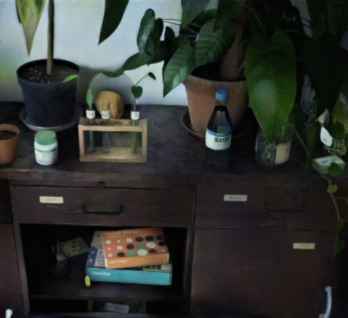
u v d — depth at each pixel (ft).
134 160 5.535
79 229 7.331
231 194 5.684
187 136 5.980
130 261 6.488
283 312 6.445
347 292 6.315
